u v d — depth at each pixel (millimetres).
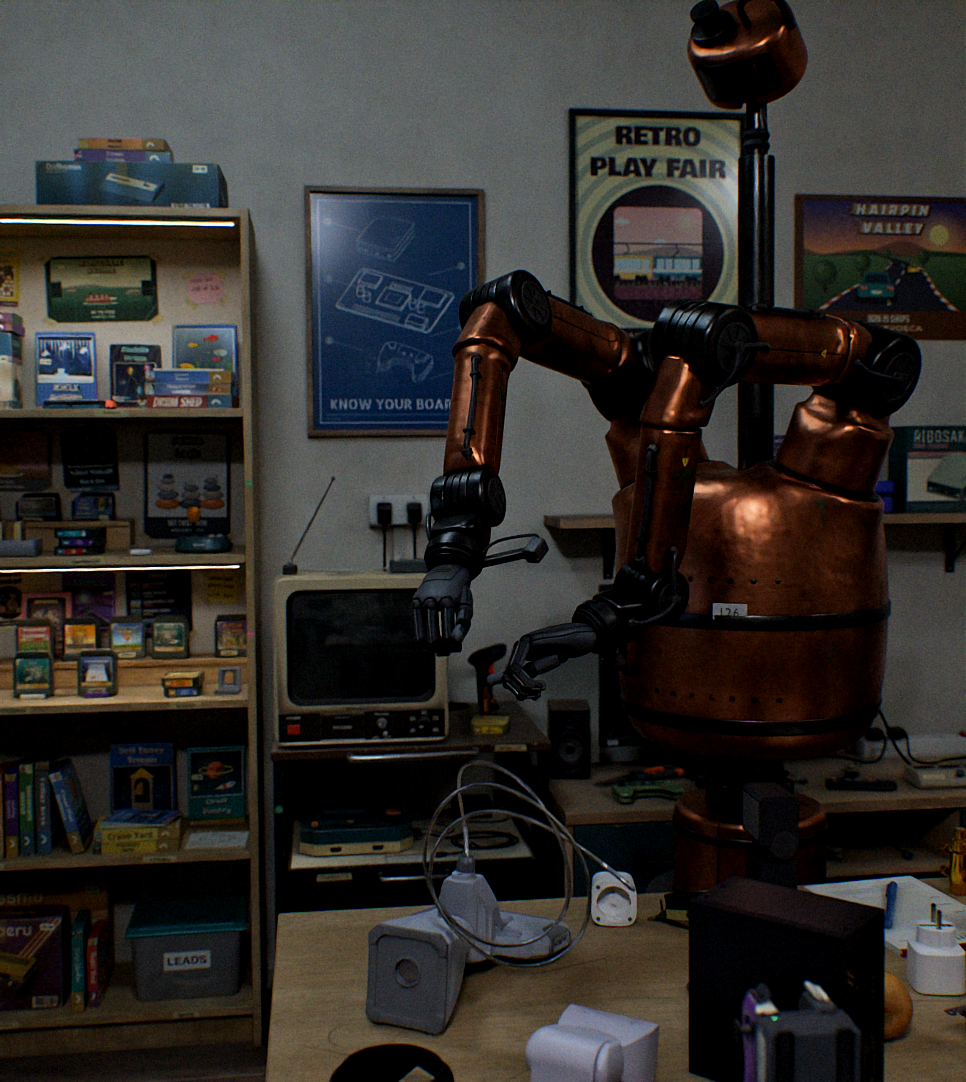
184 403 2705
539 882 2668
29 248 2896
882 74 3176
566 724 2963
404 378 3051
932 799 2790
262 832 2927
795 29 1723
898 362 1630
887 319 3204
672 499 1464
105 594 2951
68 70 2921
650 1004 1237
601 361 1748
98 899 2882
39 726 2947
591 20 3074
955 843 1537
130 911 2993
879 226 3190
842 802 2763
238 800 2943
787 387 3180
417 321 3049
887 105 3181
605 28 3079
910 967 1276
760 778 1785
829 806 2759
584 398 3113
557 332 1654
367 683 2624
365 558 3060
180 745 2991
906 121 3190
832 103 3162
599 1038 1028
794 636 1625
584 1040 1015
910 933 1395
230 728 3004
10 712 2661
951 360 3234
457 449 1455
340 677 2616
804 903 1084
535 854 2723
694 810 1794
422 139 3034
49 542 2846
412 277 3043
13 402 2758
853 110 3170
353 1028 1190
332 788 3075
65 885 2869
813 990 861
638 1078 1048
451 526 1391
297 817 2988
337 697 2620
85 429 2929
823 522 1635
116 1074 2639
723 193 3134
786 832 1425
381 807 2865
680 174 3117
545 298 1624
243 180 2983
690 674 1667
